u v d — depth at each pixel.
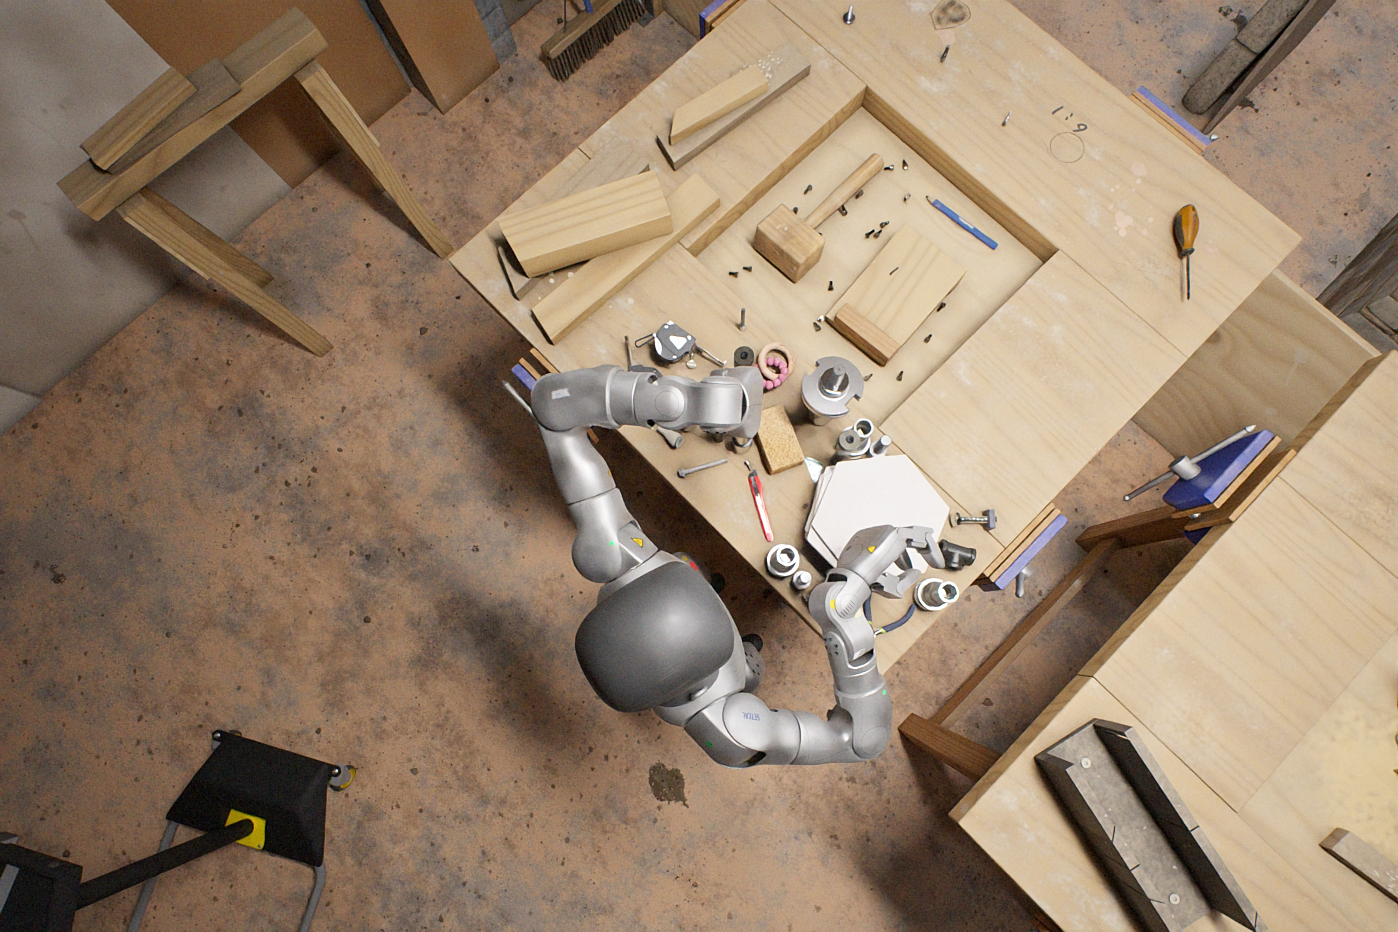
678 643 0.431
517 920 1.635
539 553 1.778
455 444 1.830
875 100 1.047
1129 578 1.743
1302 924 0.836
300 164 1.922
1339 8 2.004
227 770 1.571
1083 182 1.003
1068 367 0.957
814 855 1.648
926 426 0.947
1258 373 1.408
